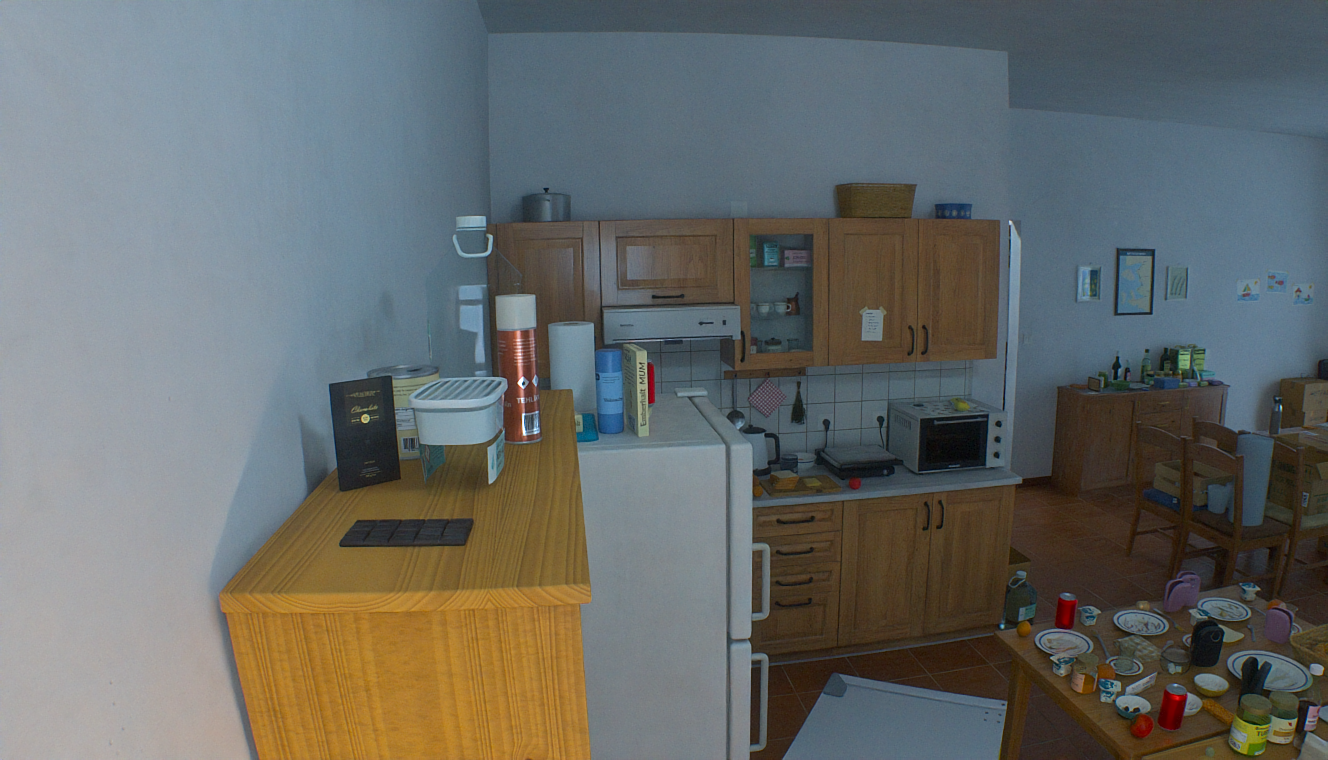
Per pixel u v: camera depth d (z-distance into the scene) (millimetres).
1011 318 6150
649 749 1784
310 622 638
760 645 3622
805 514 3558
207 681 598
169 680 533
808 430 4103
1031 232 5955
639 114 3747
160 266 573
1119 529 5207
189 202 625
